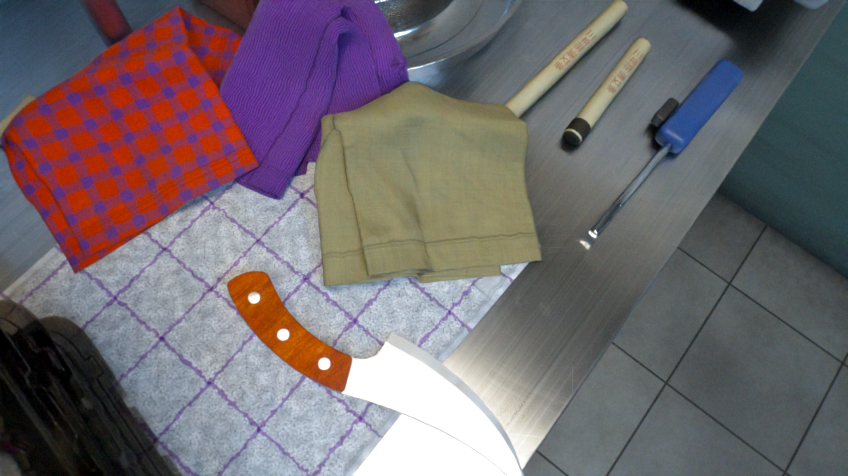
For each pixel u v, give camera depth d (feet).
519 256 1.683
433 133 1.676
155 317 1.580
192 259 1.643
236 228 1.681
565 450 4.391
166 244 1.654
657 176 1.824
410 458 1.503
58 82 1.835
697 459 4.415
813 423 4.550
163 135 1.702
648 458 4.400
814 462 4.449
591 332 1.641
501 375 1.588
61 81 1.837
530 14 2.019
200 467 1.458
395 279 1.652
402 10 1.891
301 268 1.650
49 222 1.629
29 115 1.630
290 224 1.694
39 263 1.617
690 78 1.959
